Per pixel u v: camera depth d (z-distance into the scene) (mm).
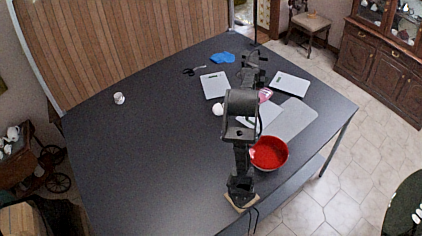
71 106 1438
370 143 2153
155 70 1682
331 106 1356
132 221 909
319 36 3427
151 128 1298
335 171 1980
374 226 1526
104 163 1130
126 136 1261
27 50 983
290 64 1661
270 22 3450
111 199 982
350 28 2480
